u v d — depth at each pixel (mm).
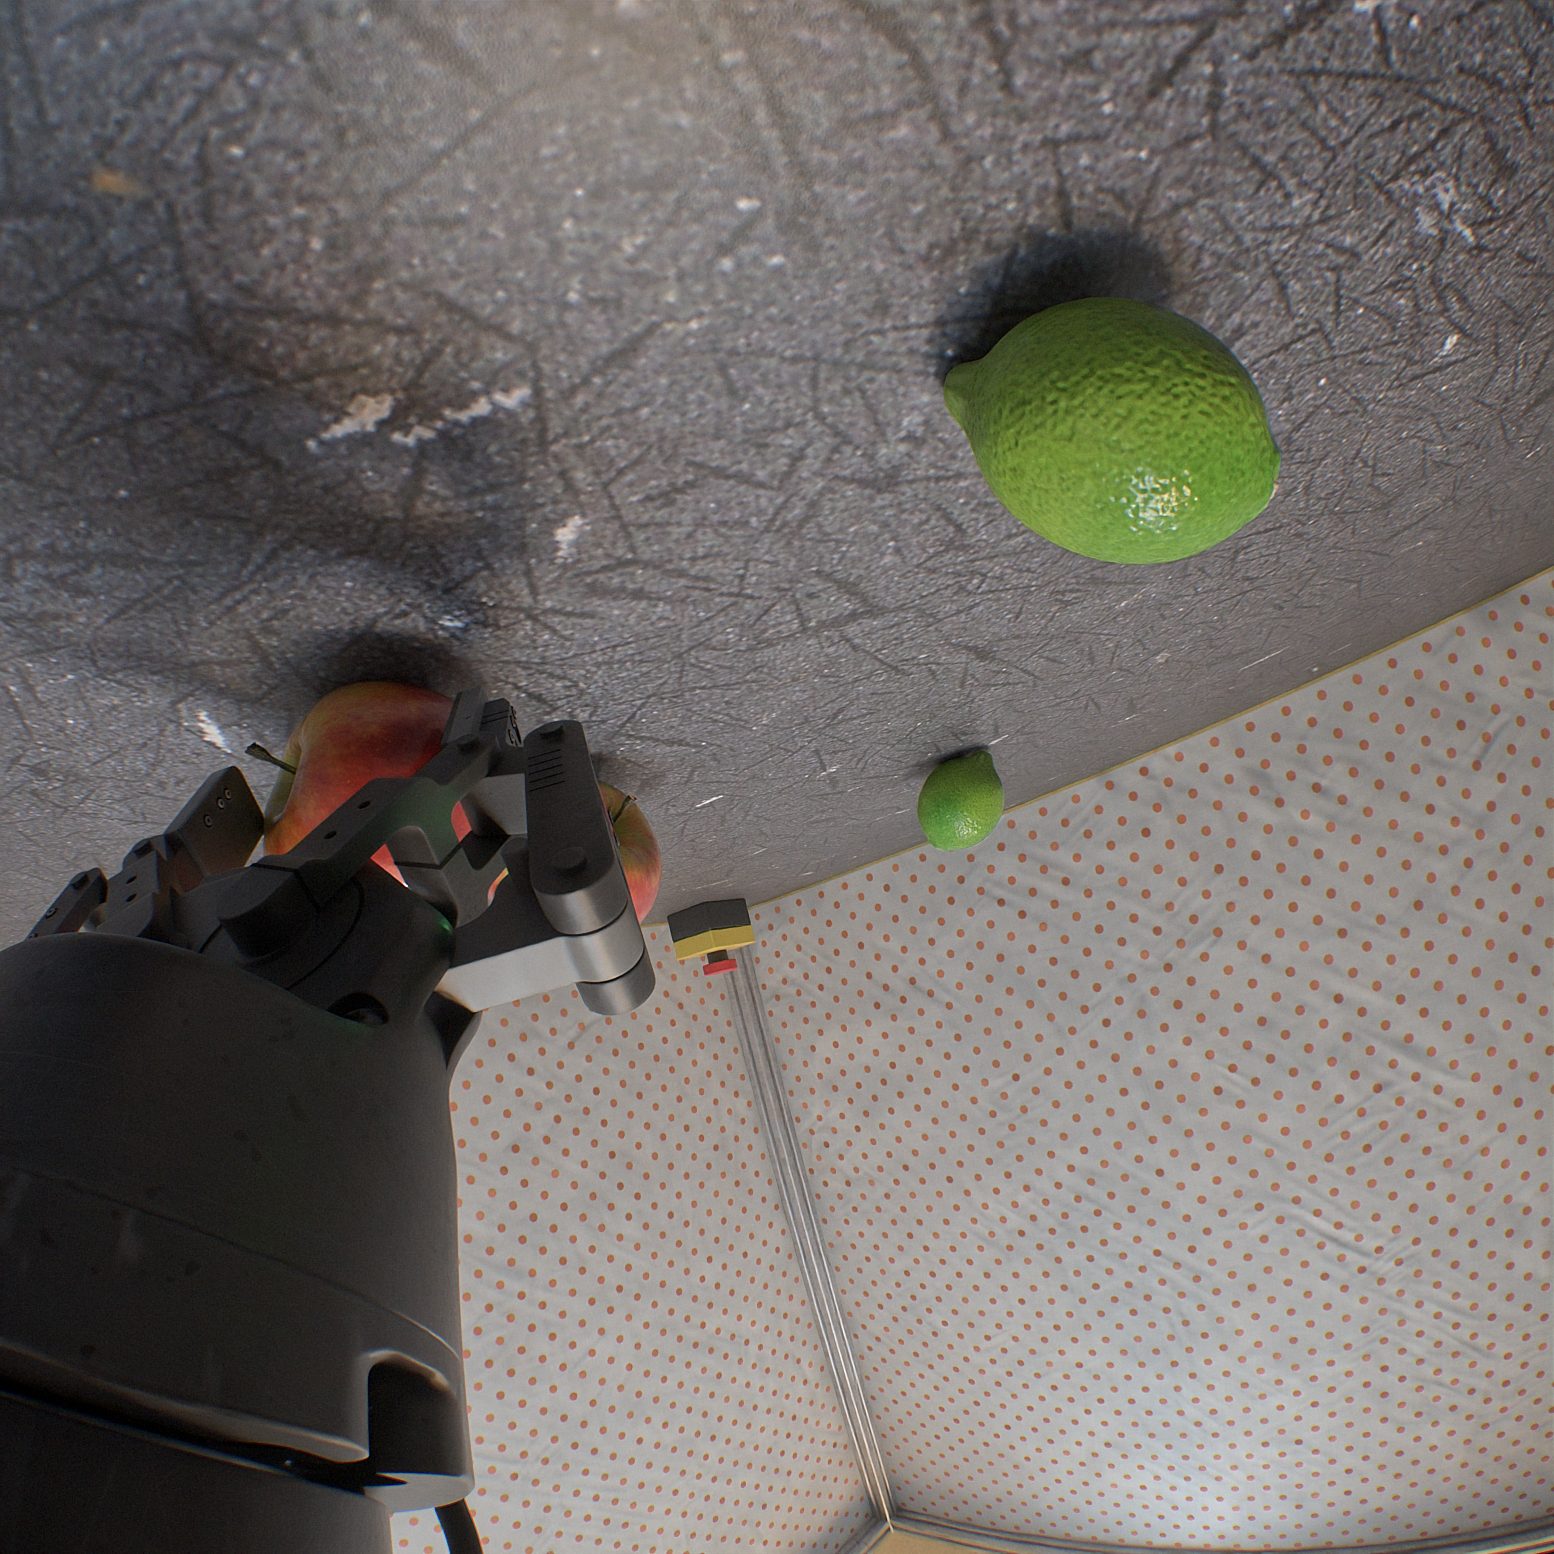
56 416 69
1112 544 113
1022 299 110
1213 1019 529
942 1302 673
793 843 568
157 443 86
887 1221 734
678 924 784
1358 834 456
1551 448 168
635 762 306
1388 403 146
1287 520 214
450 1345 53
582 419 121
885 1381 707
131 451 84
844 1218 775
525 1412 471
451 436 114
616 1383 547
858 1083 778
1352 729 462
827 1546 586
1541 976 332
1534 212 65
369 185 63
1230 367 89
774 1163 817
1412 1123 393
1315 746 485
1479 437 163
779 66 62
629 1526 463
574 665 212
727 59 60
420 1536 339
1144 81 63
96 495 88
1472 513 226
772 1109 824
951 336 119
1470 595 356
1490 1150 338
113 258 53
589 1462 481
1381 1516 283
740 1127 810
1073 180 84
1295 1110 467
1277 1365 420
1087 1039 607
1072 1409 546
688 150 73
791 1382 687
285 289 73
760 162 77
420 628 169
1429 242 85
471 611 170
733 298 102
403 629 167
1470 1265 323
